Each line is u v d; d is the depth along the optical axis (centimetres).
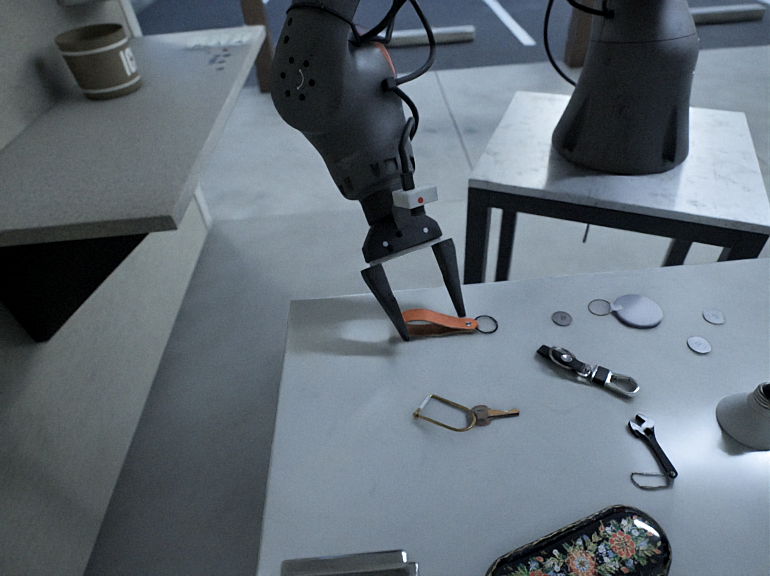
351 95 50.0
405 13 524.3
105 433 141.4
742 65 358.8
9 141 113.7
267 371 172.1
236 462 147.0
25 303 107.9
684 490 43.2
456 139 295.4
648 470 44.8
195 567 125.6
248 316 193.2
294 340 59.4
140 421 159.7
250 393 165.5
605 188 79.6
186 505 138.0
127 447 152.1
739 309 58.8
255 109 349.3
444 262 58.3
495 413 49.8
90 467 133.0
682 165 83.6
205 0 638.0
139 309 167.2
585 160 84.4
